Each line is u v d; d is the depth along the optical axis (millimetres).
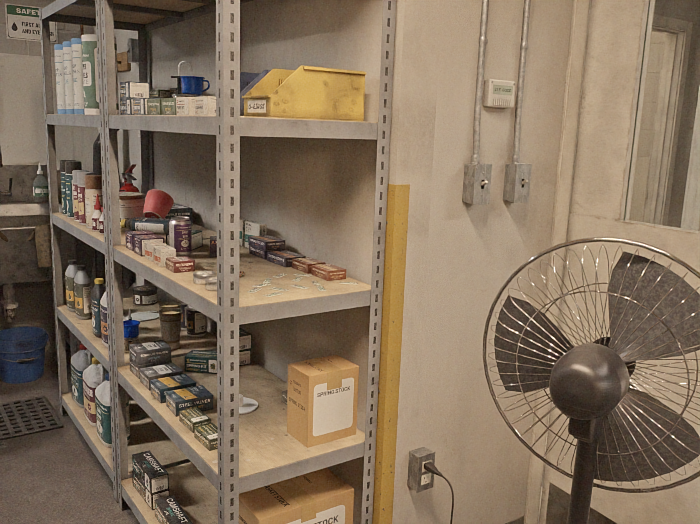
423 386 1883
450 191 1807
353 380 1826
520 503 2243
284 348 2254
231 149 1449
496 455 2124
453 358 1932
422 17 1650
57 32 3690
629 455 1077
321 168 1974
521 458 2201
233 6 1394
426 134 1724
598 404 951
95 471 2650
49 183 2921
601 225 1999
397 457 1876
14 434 2912
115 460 2402
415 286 1798
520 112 1879
